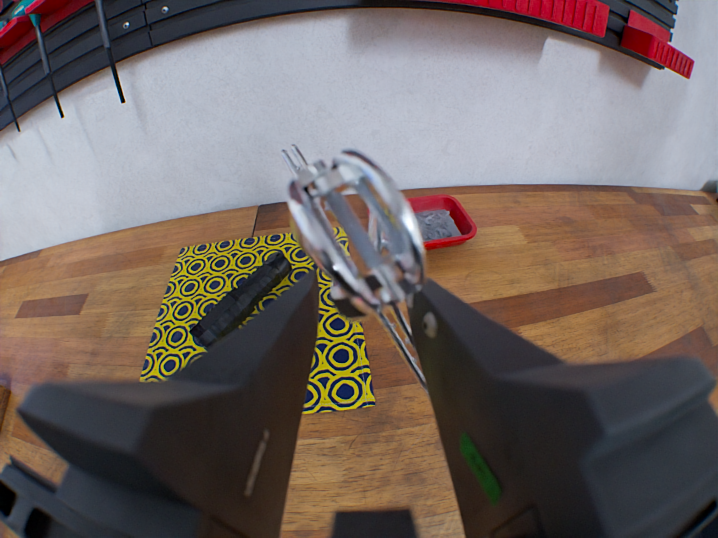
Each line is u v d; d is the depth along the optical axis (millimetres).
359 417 261
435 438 243
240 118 397
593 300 328
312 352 88
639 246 389
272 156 451
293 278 376
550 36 323
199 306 350
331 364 298
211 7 258
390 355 303
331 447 243
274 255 357
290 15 299
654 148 467
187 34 276
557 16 219
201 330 289
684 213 456
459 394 59
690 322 280
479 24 320
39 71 227
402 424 255
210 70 335
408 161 483
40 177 373
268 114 399
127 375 286
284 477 63
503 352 52
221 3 257
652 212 454
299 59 346
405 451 238
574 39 321
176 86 340
